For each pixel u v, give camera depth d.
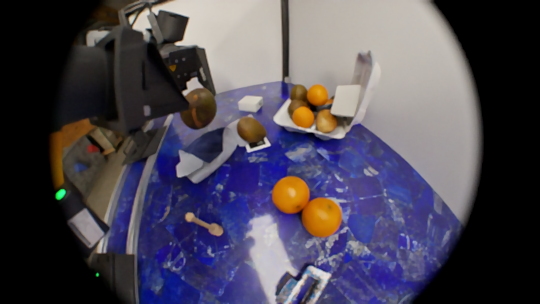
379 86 0.303
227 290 0.117
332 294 0.100
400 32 0.163
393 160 0.280
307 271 0.125
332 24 0.356
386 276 0.092
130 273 0.084
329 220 0.150
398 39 0.179
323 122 0.331
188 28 0.453
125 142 1.974
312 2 0.369
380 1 0.155
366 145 0.339
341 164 0.297
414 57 0.162
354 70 0.327
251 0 0.460
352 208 0.209
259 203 0.241
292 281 0.113
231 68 0.700
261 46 0.670
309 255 0.158
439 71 0.114
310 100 0.360
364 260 0.129
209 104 0.185
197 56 0.188
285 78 0.823
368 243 0.149
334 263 0.139
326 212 0.158
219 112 0.550
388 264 0.106
